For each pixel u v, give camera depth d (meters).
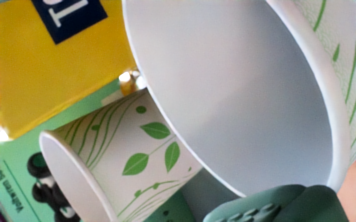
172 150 0.332
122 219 0.317
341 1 0.122
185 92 0.186
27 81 0.282
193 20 0.183
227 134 0.184
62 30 0.291
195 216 0.529
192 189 0.501
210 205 0.488
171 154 0.331
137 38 0.175
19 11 0.282
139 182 0.320
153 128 0.330
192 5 0.180
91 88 0.297
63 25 0.291
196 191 0.496
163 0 0.173
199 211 0.515
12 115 0.278
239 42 0.192
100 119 0.330
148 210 0.333
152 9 0.173
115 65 0.303
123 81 0.448
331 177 0.129
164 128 0.332
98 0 0.300
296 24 0.113
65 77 0.291
